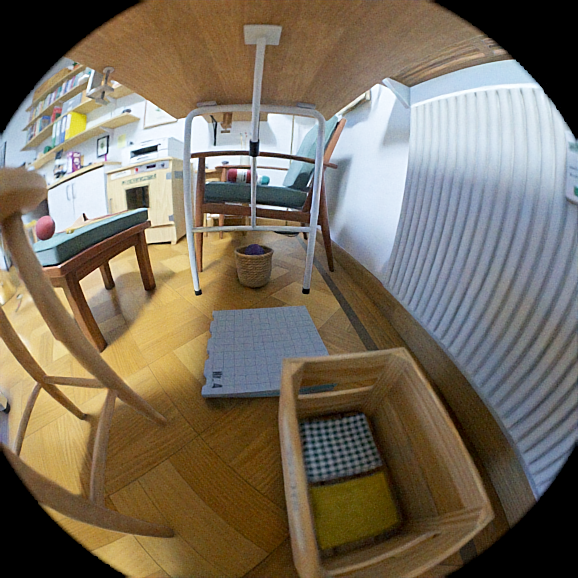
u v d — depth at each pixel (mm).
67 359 356
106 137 1077
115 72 120
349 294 834
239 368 422
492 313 209
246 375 407
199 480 225
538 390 99
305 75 282
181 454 261
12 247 57
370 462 248
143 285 792
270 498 215
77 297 339
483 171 186
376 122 611
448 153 247
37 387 131
